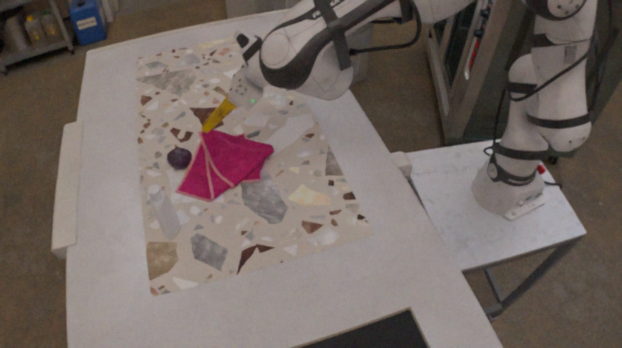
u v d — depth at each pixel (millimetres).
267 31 1257
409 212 808
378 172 877
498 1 1370
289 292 697
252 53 692
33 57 2796
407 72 2576
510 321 1499
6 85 2566
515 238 924
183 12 3130
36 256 1671
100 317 653
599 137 2219
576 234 925
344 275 719
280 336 645
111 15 3040
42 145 2146
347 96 1044
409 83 2499
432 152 1108
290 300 687
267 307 678
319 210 810
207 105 1019
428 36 2560
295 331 651
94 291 685
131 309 667
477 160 1090
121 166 885
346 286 705
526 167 846
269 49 560
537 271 1125
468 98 1758
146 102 1030
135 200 823
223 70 1118
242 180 850
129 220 790
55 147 2133
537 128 740
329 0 533
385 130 2216
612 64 1472
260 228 782
